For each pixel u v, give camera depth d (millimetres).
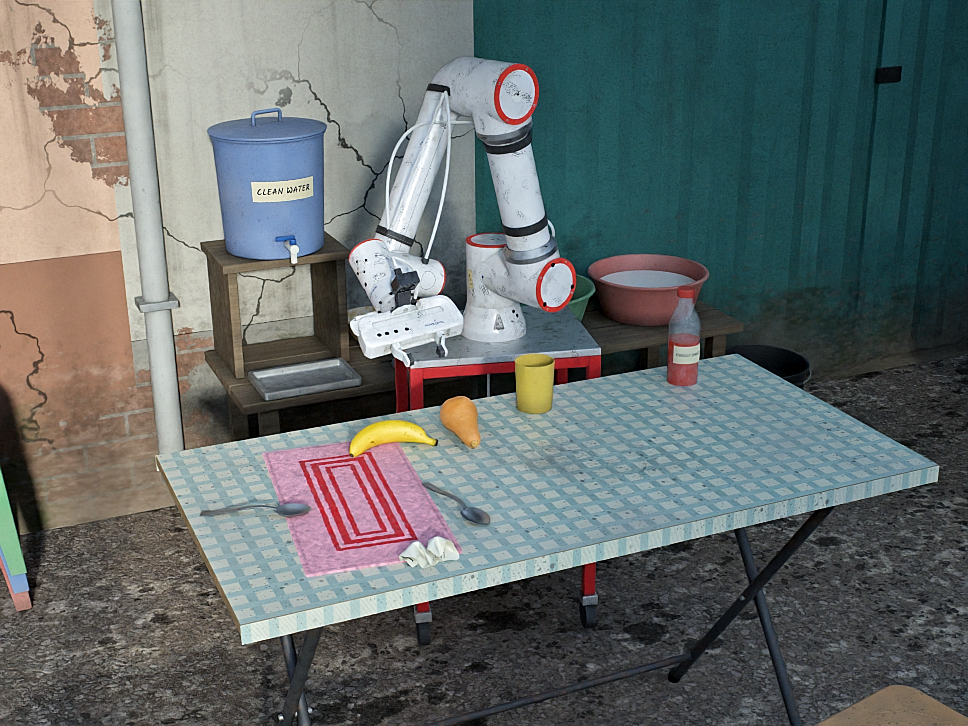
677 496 2112
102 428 3521
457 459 2250
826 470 2198
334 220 3603
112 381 3490
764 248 4318
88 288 3384
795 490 2129
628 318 3681
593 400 2494
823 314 4533
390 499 2099
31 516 3518
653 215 4109
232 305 3257
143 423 3563
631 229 4101
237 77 3369
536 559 1930
